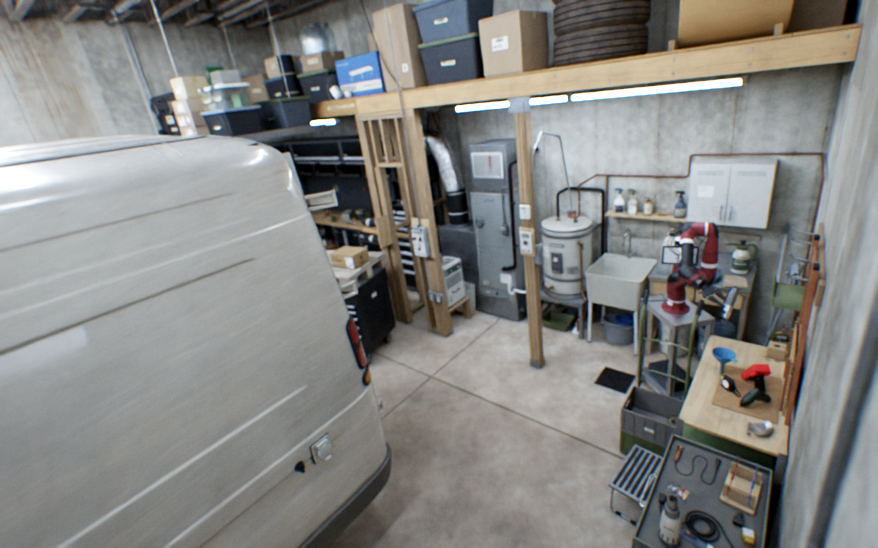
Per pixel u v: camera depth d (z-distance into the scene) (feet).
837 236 5.262
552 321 16.729
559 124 15.052
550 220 15.371
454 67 12.477
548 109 15.106
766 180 11.175
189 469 5.557
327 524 7.465
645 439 9.978
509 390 13.258
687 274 9.194
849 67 8.162
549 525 9.081
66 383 4.591
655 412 10.652
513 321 17.105
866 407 2.418
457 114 17.632
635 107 13.314
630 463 9.422
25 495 4.389
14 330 4.256
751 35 8.802
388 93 13.848
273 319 6.339
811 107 10.765
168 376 5.328
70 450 4.643
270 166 6.272
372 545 9.132
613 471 10.126
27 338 4.329
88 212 4.685
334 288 7.236
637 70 9.123
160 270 5.194
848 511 2.409
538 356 13.912
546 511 9.385
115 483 4.971
